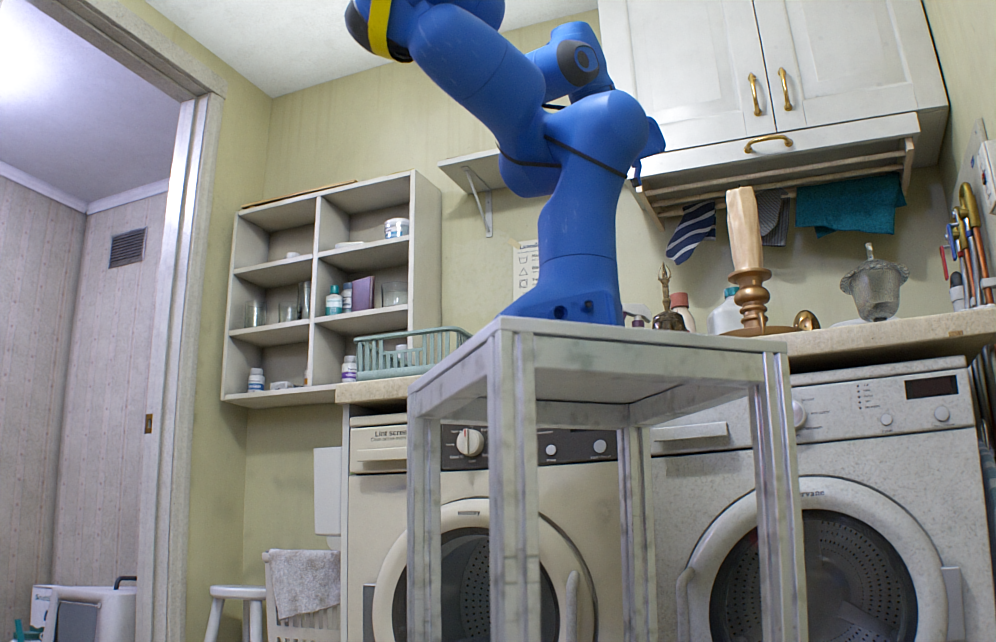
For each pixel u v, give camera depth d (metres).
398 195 2.506
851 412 1.319
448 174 2.351
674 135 1.911
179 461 2.287
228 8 2.417
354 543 1.647
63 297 3.592
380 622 1.528
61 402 3.510
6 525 3.140
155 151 3.302
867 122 1.720
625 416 1.289
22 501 3.234
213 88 2.605
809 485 1.283
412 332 1.711
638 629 1.199
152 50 2.357
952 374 1.262
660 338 0.930
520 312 1.042
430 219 2.424
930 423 1.259
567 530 1.477
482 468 1.579
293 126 2.865
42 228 3.512
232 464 2.521
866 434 1.300
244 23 2.498
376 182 2.415
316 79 2.840
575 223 1.106
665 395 1.191
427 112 2.631
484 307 2.369
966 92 1.498
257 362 2.628
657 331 0.931
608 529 1.446
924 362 1.288
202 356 2.458
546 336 0.885
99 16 2.167
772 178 2.038
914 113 1.679
